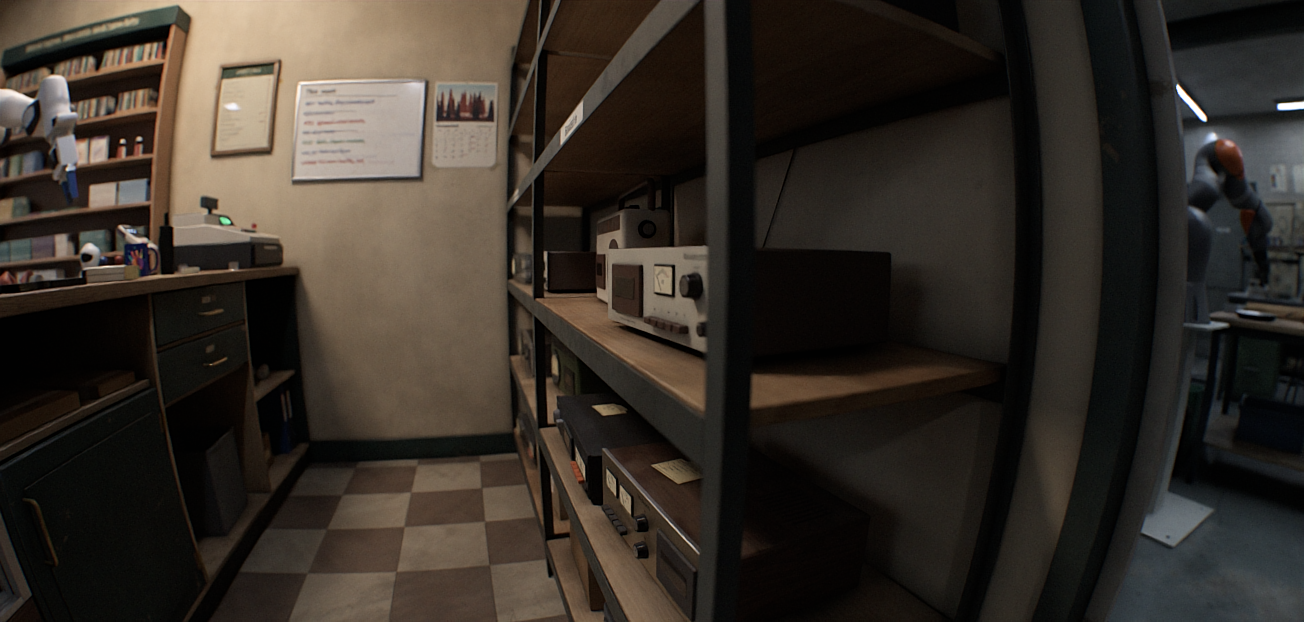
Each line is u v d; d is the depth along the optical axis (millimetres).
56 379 690
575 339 826
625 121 840
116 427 722
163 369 944
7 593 303
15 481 390
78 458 574
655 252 654
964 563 551
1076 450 421
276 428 1922
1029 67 443
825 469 845
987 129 519
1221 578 882
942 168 594
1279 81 2181
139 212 1707
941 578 584
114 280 779
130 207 1605
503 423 2446
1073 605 387
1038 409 472
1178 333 346
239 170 1895
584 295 1456
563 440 1258
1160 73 330
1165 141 341
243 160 1896
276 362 2027
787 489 725
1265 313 1321
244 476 1522
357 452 2199
